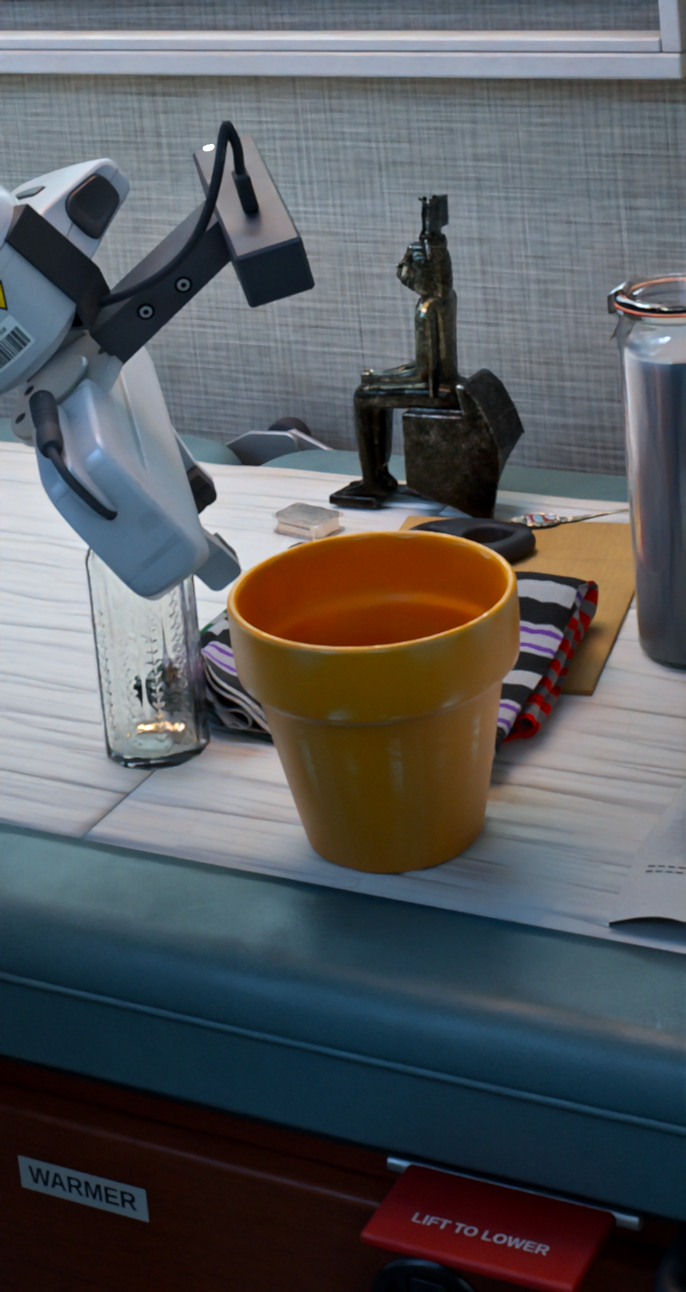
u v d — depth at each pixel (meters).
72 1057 1.148
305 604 1.229
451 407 1.577
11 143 1.930
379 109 1.764
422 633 1.229
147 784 1.266
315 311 1.825
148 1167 1.165
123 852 1.204
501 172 1.727
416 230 1.769
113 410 1.063
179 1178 1.157
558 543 1.522
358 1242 1.112
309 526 1.571
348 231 1.797
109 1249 1.189
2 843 1.225
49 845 1.218
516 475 1.664
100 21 1.866
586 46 1.631
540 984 1.056
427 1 1.728
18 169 1.932
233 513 1.634
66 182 1.094
